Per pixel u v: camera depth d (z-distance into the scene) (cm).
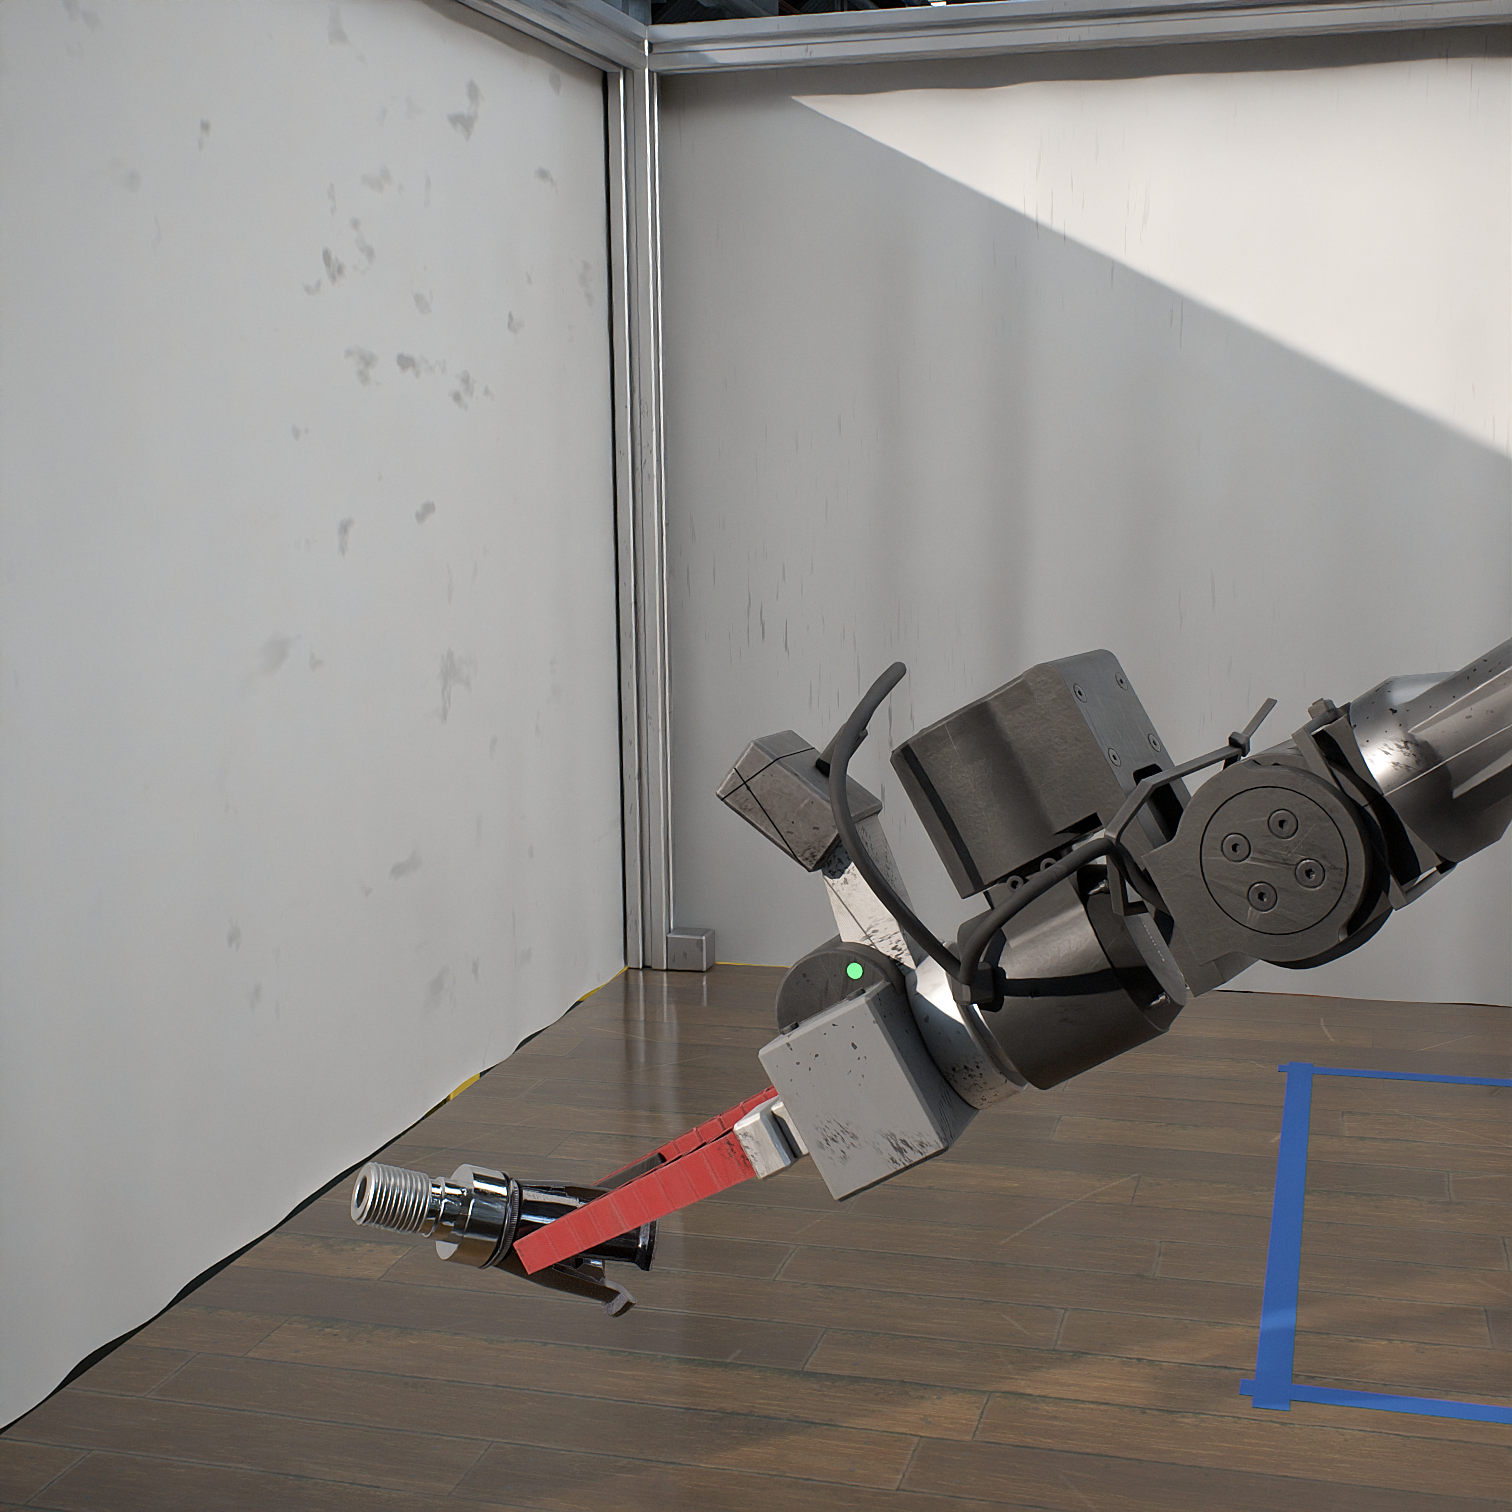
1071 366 144.8
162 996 95.8
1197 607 144.9
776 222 148.7
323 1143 111.6
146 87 92.5
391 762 118.0
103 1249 92.1
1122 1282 97.6
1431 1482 78.7
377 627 116.0
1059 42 138.7
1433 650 141.0
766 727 154.3
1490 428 138.3
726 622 154.1
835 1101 64.5
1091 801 63.8
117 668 91.4
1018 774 64.7
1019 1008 64.7
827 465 150.5
